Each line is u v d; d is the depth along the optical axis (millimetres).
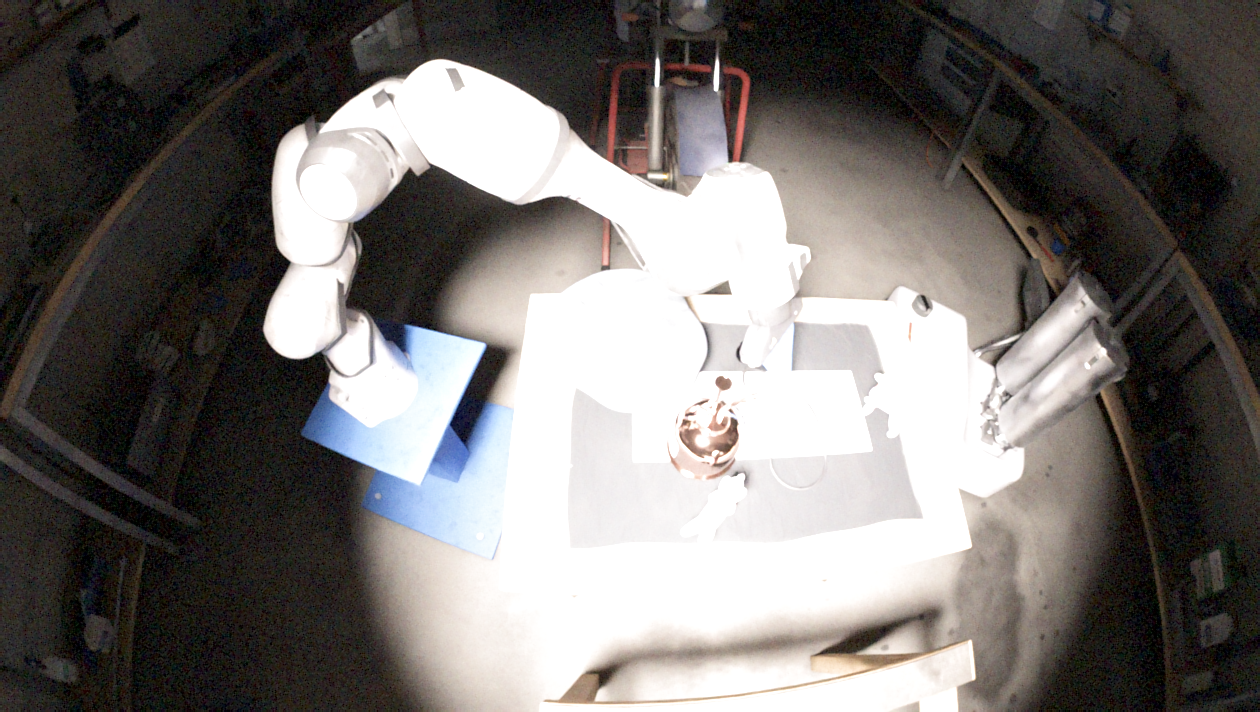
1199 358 833
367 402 807
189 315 1344
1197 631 513
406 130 366
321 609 987
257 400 1347
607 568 623
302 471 1218
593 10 3966
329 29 1659
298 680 851
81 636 538
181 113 992
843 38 4010
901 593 1071
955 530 643
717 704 478
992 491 1151
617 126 2367
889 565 618
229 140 1658
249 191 1829
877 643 994
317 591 1015
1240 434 639
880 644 991
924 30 2640
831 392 793
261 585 990
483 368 1464
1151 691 629
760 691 510
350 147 344
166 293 1382
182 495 1099
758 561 631
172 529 1020
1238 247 621
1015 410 999
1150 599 873
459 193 1998
